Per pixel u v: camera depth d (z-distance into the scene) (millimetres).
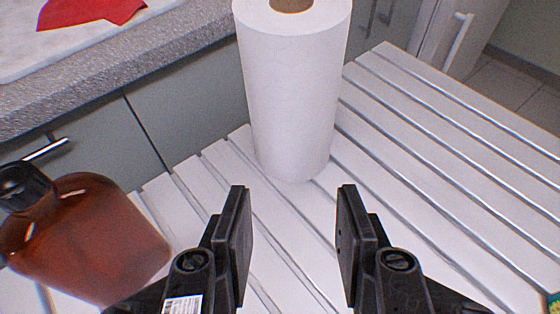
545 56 1702
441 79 566
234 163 470
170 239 416
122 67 511
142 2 570
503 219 411
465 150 472
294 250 390
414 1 1071
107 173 673
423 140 486
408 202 425
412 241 393
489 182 439
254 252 390
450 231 399
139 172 731
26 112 459
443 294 85
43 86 476
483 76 1816
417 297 77
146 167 736
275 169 430
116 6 581
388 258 91
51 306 371
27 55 504
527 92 1731
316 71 295
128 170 706
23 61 495
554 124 1592
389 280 82
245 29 275
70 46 515
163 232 412
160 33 549
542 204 418
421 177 447
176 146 757
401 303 75
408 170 454
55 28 545
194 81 673
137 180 743
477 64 1880
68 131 560
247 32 275
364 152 490
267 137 381
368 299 94
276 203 429
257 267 379
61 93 475
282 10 318
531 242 396
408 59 601
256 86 323
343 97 546
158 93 633
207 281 83
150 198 439
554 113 1635
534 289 368
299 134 362
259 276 373
